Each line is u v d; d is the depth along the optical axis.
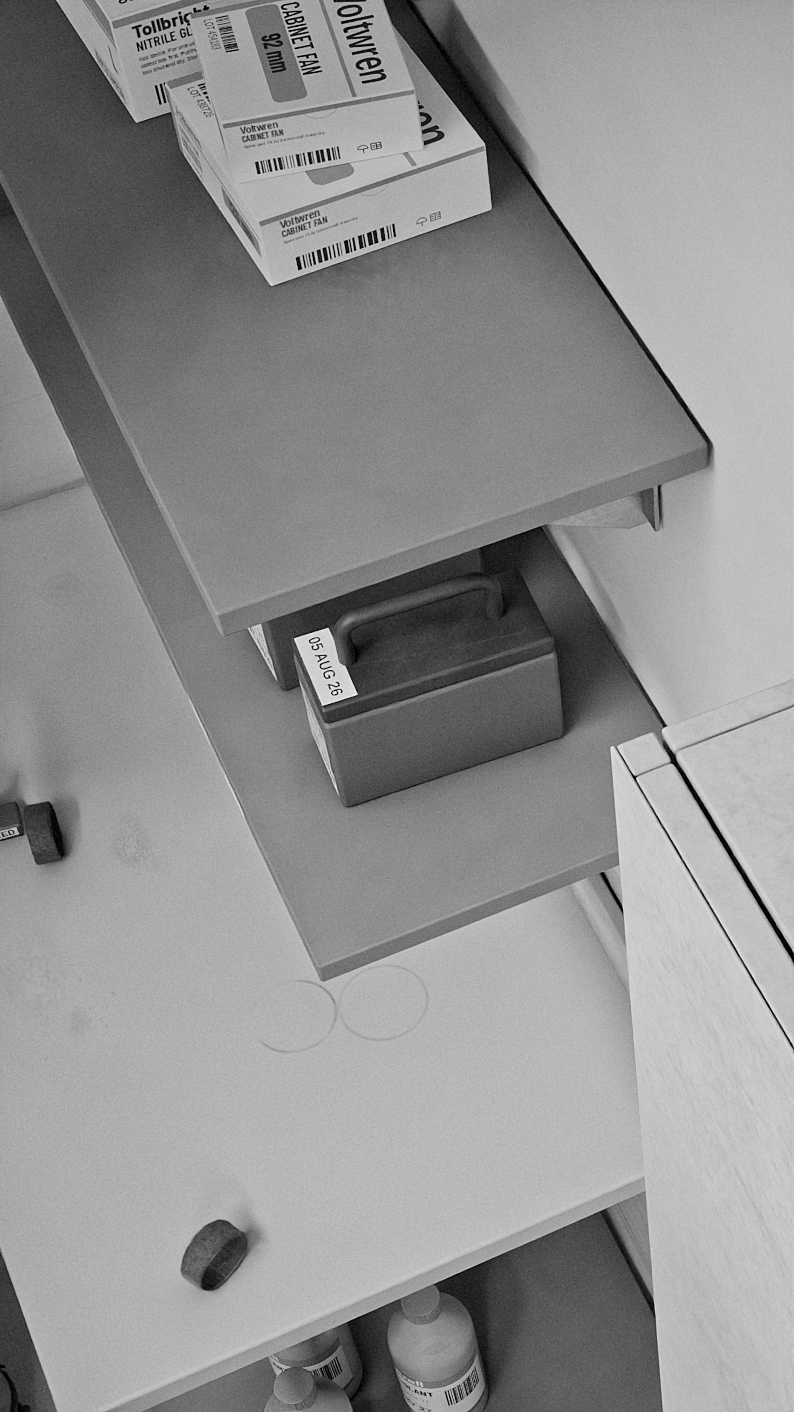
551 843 1.439
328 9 1.251
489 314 1.240
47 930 1.899
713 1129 0.910
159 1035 1.845
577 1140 1.798
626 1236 2.489
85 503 2.168
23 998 1.862
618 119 1.138
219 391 1.204
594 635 1.536
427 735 1.426
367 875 1.423
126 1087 1.817
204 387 1.205
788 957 0.774
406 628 1.407
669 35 1.033
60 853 1.937
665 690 1.471
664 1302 1.189
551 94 1.220
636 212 1.167
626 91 1.112
